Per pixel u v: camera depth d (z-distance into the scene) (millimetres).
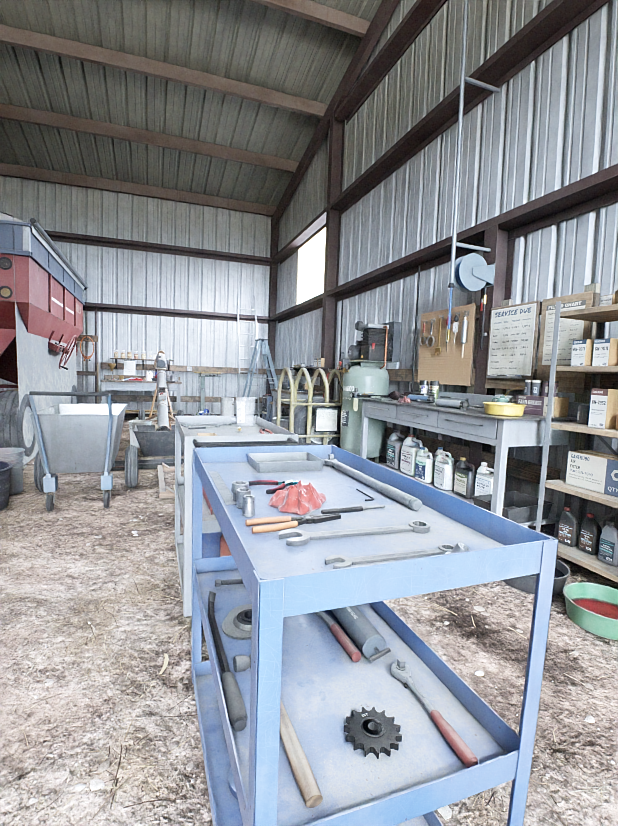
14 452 3747
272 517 787
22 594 2019
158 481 4209
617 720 1369
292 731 712
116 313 9301
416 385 4871
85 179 8711
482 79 3666
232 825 891
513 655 1706
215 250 9870
